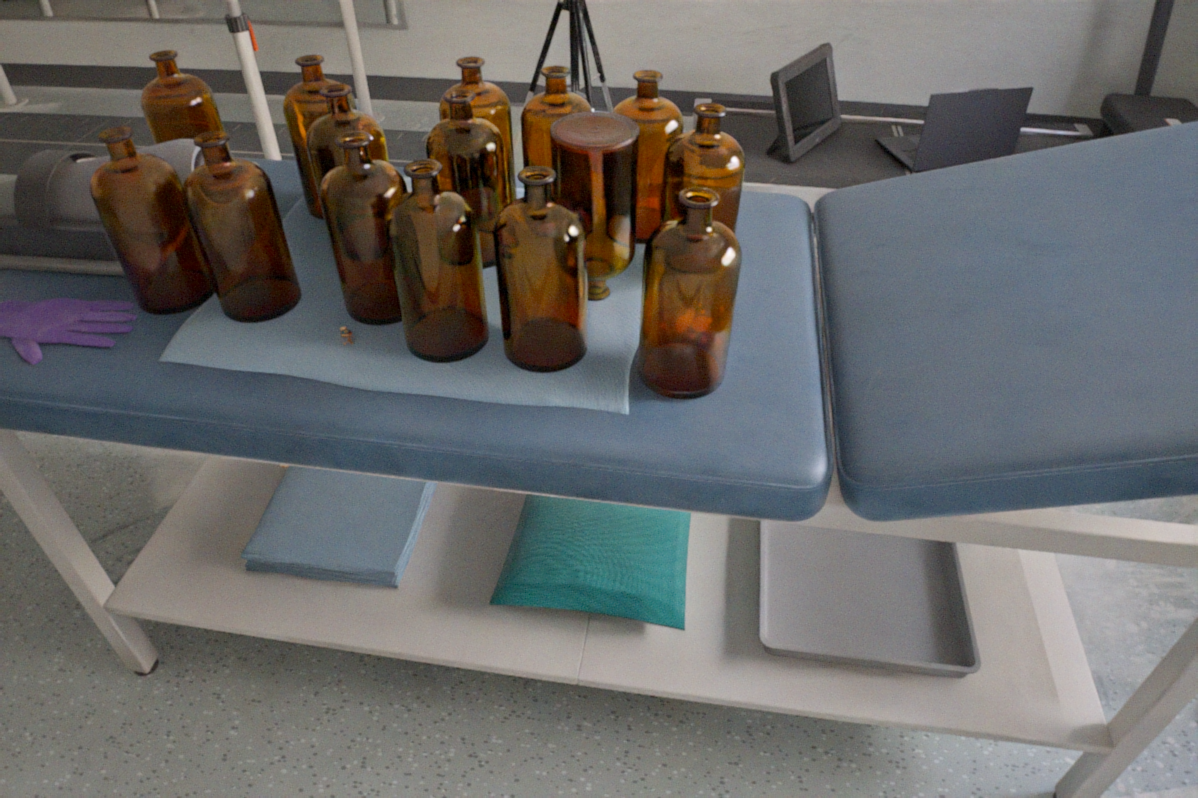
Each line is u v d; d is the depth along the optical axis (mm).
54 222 1078
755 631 1254
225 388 912
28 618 1523
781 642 1237
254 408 890
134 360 950
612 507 1323
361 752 1331
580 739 1348
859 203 1191
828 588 1311
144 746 1335
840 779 1294
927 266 1020
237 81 3546
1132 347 812
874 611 1277
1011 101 2467
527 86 3366
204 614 1278
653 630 1256
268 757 1324
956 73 3068
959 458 777
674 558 1273
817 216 1226
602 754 1329
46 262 1096
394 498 1402
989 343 879
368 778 1298
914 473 788
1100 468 736
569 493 871
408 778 1299
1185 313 827
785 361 946
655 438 849
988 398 819
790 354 956
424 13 3237
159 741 1342
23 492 1113
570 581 1237
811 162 2634
